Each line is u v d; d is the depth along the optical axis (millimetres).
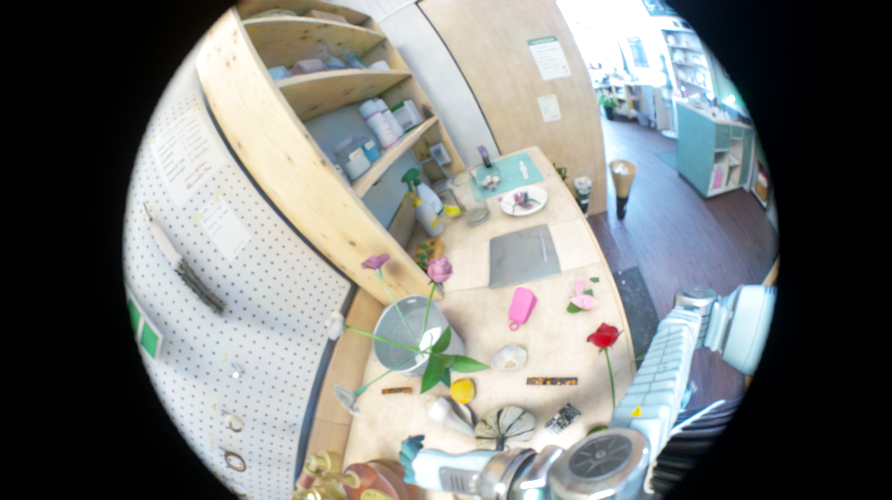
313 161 279
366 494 145
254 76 133
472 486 79
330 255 480
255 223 305
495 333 420
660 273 891
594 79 2356
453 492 82
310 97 322
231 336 200
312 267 435
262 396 206
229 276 231
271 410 206
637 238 1158
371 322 579
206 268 180
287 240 381
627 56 1464
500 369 329
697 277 649
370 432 341
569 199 586
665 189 1200
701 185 776
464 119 1165
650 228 1124
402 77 712
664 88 1037
